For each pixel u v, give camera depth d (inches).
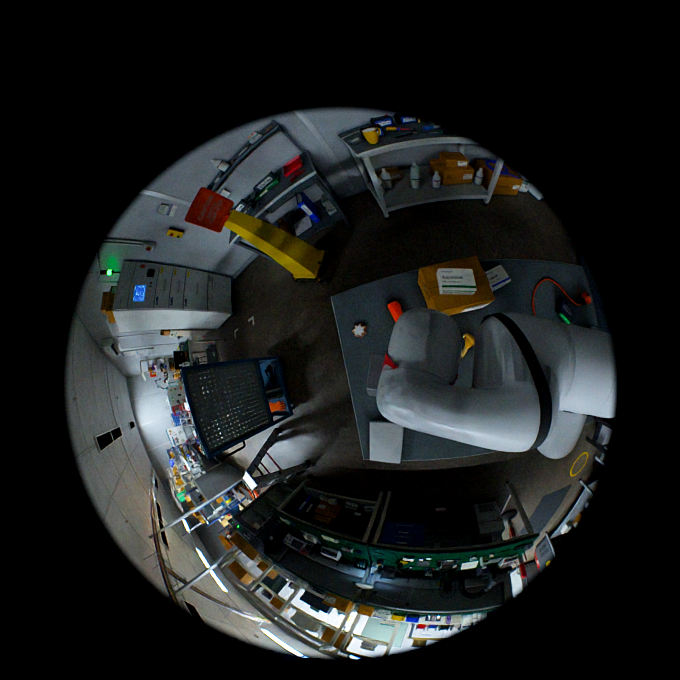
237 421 44.32
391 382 4.94
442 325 4.36
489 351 3.39
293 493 67.35
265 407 55.96
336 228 46.48
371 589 24.33
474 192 15.50
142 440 132.94
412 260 39.28
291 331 65.42
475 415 2.95
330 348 58.85
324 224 40.80
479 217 22.26
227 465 146.53
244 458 117.62
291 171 17.83
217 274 67.17
